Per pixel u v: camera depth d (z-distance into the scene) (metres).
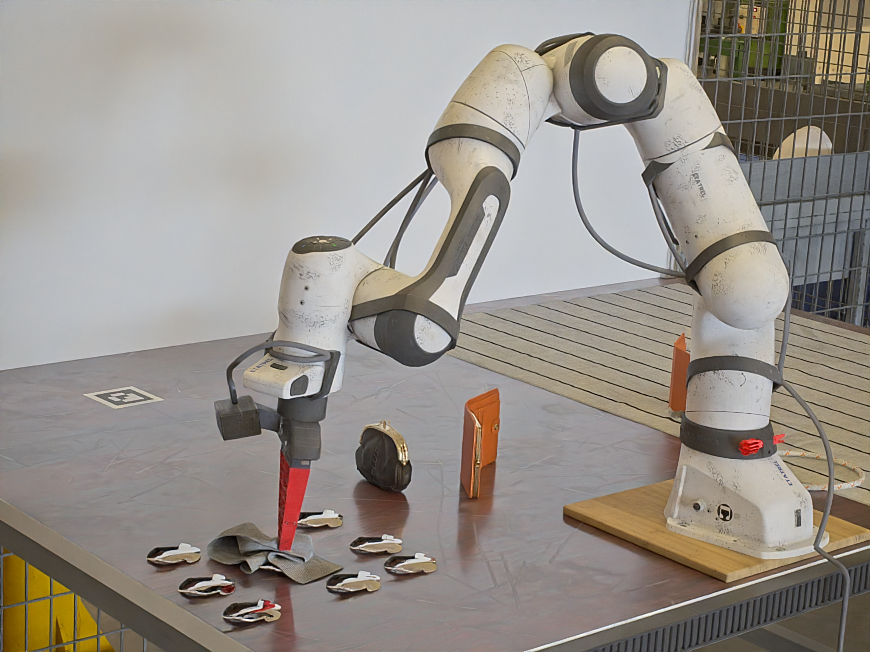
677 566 2.345
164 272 3.202
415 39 3.450
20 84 2.947
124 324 3.173
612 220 3.905
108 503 2.451
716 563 2.328
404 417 2.908
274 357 2.195
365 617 2.130
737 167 2.362
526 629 2.123
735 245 2.311
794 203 4.717
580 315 3.643
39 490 2.486
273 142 3.292
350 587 2.193
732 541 2.383
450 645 2.067
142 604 2.195
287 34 3.260
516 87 2.249
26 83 2.954
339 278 2.169
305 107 3.320
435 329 2.157
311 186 3.368
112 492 2.494
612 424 2.936
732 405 2.400
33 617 3.715
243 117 3.238
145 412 2.856
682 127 2.321
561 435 2.863
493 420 2.693
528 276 3.779
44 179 3.012
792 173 4.732
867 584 2.425
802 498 2.404
